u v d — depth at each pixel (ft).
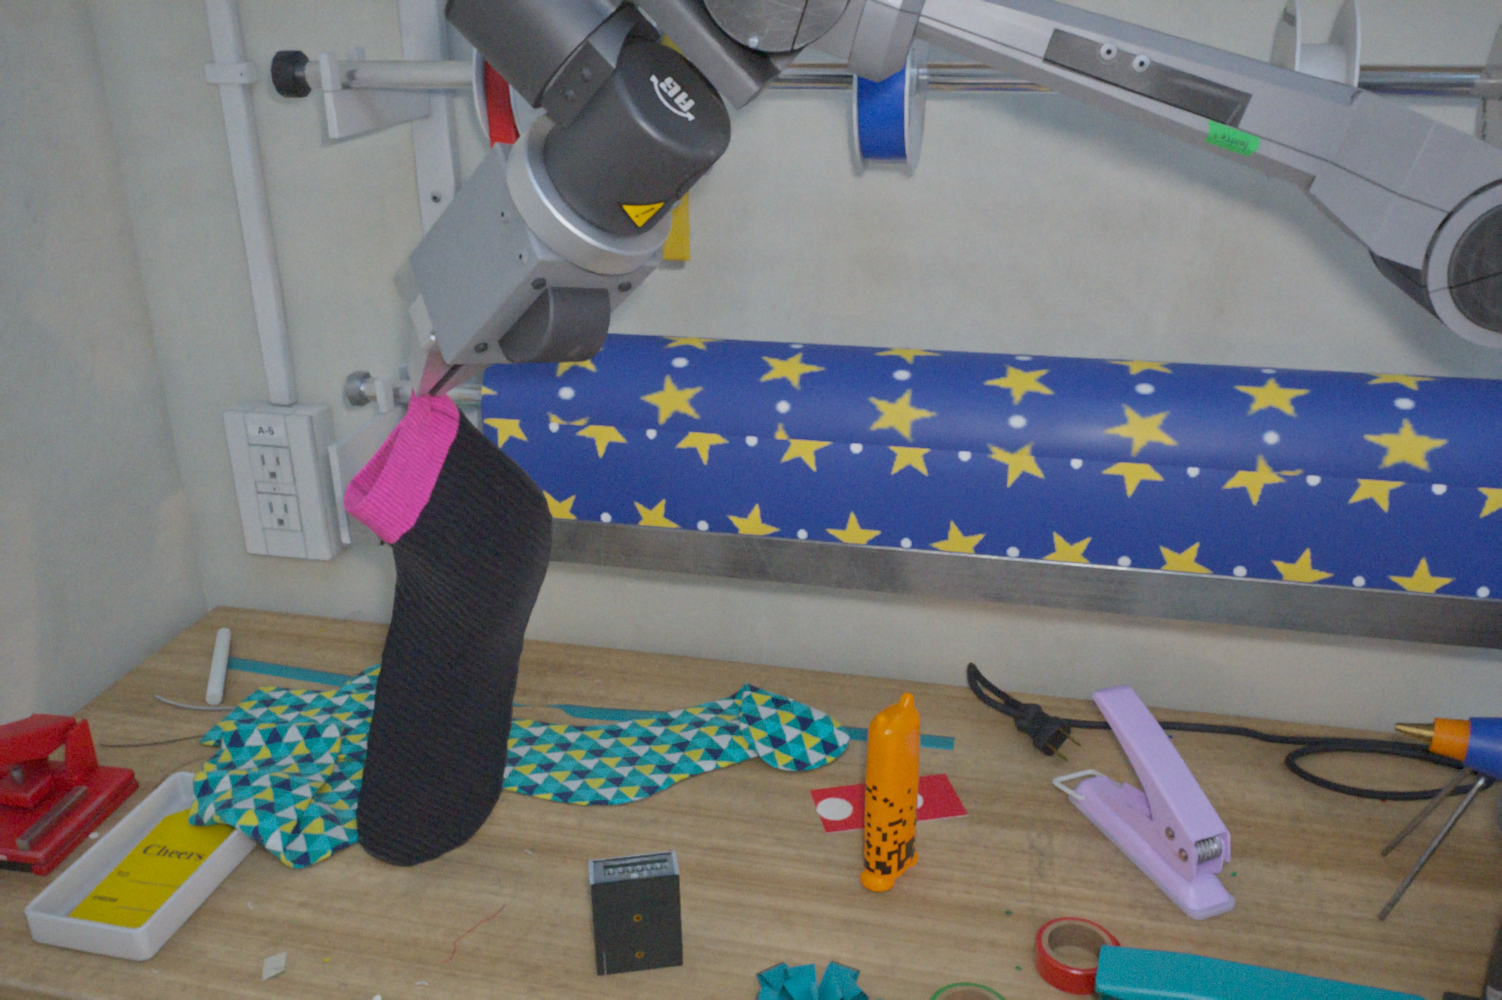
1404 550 2.267
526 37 1.546
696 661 3.203
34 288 2.896
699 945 2.282
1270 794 2.664
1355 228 1.460
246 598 3.548
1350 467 2.247
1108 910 2.349
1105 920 2.325
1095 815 2.580
